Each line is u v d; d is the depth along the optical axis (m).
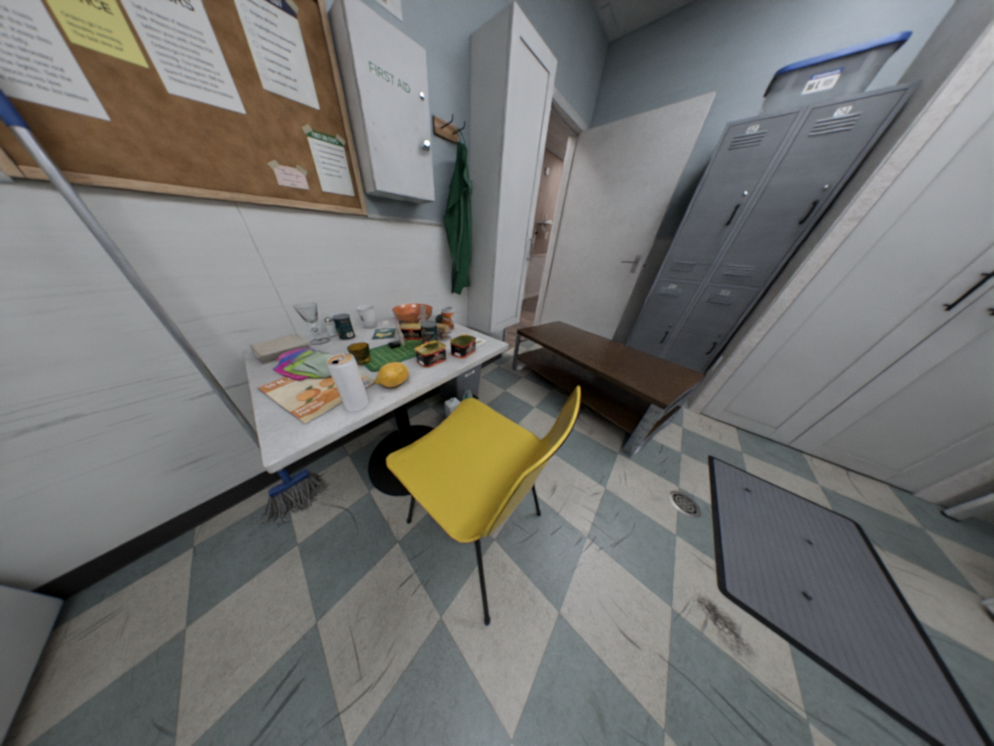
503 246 1.337
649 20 1.518
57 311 0.538
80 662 0.617
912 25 1.035
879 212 0.942
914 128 0.837
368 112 0.732
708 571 0.837
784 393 1.321
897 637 0.703
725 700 0.597
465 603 0.742
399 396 0.589
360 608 0.724
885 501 1.101
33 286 0.507
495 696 0.591
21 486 0.591
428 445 0.782
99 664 0.615
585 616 0.725
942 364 0.970
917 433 1.070
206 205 0.638
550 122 2.816
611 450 1.323
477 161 1.168
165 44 0.507
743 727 0.564
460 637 0.678
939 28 0.978
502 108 0.990
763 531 0.959
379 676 0.613
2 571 0.619
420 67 0.789
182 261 0.644
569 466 1.218
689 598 0.770
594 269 2.168
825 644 0.686
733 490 1.119
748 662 0.654
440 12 0.867
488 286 1.436
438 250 1.277
